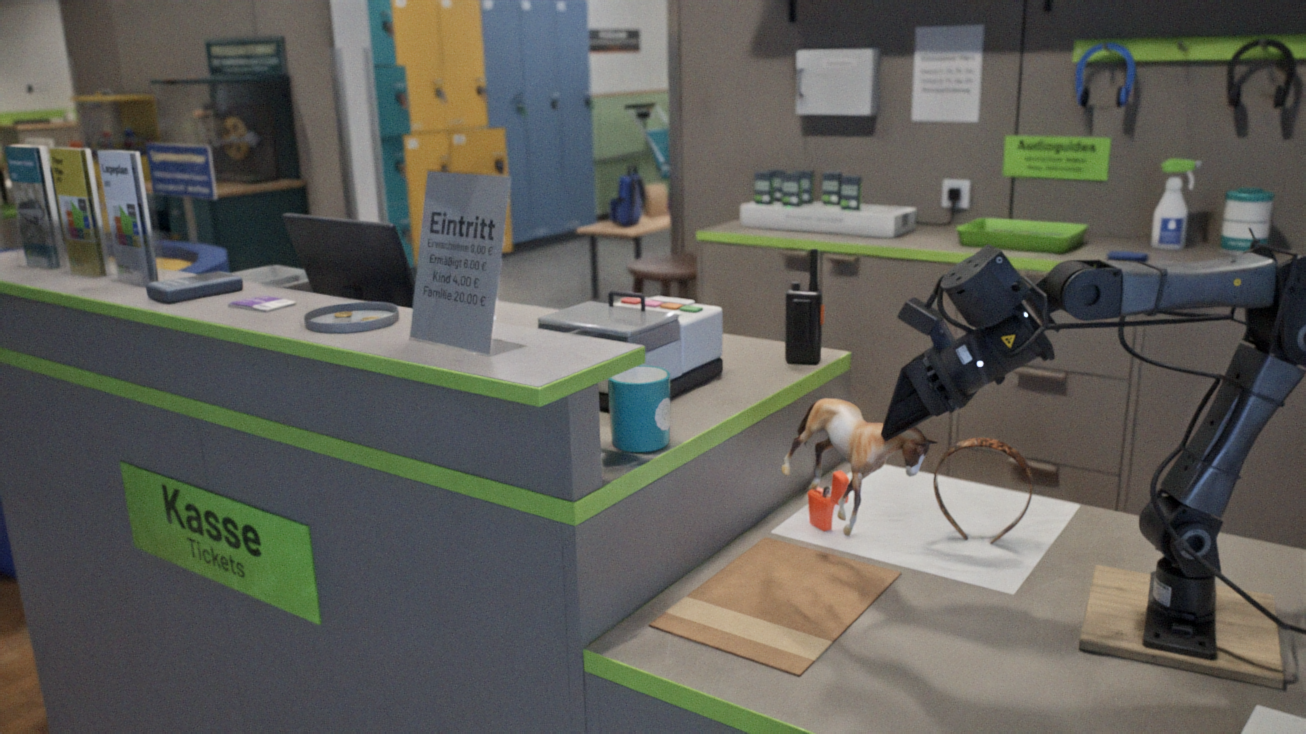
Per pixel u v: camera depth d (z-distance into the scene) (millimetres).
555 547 1282
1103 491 2880
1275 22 2782
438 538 1404
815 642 1292
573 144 8442
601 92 9456
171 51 5533
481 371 1229
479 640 1406
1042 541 1544
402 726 1555
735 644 1292
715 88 3769
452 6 7210
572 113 8379
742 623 1339
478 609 1392
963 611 1361
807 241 3205
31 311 1900
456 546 1387
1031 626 1322
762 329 3369
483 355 1294
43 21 11061
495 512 1328
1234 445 1220
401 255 1625
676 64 3834
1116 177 3092
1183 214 2876
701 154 3867
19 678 2666
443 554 1406
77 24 5970
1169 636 1247
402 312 1524
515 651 1370
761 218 3416
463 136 7378
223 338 1488
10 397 2033
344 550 1531
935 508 1663
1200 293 1167
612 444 1417
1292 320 1169
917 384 1221
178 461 1735
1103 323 1191
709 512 1509
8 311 1951
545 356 1283
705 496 1494
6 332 1977
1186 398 2703
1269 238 2909
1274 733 1100
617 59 9576
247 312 1549
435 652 1467
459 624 1422
